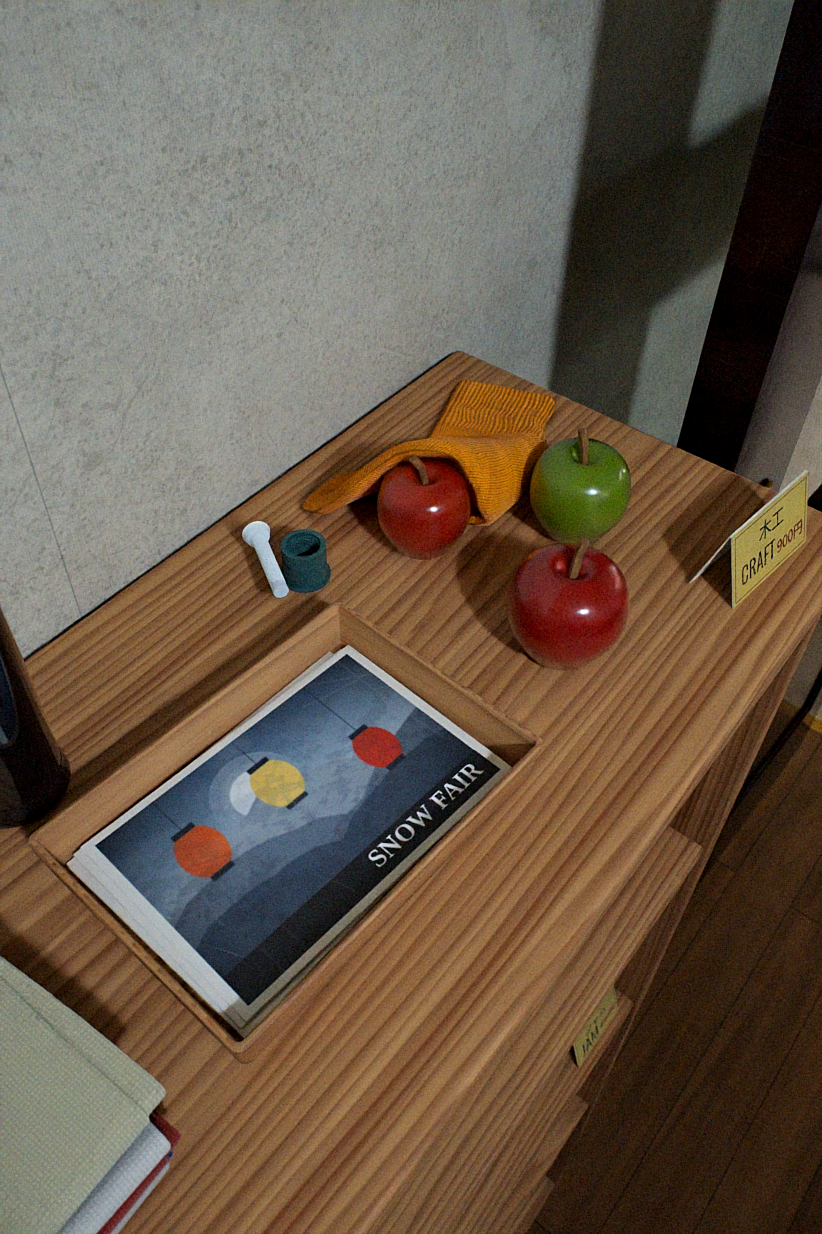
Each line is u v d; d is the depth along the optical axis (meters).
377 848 0.406
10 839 0.415
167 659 0.480
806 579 0.522
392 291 0.583
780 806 1.953
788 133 0.489
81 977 0.377
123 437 0.470
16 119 0.357
